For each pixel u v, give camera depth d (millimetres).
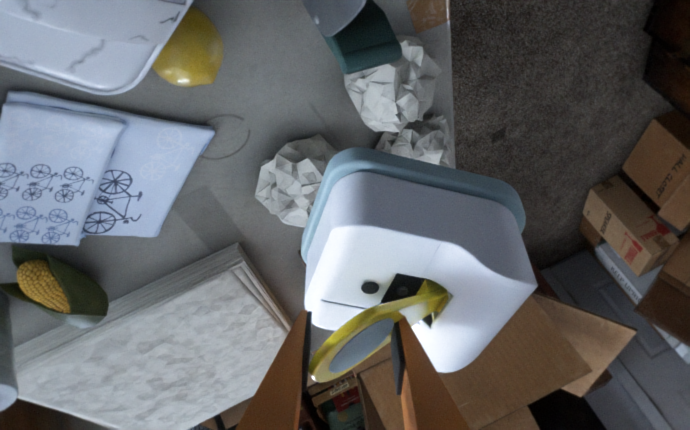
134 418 1009
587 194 3101
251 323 909
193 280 757
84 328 752
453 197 253
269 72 571
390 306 219
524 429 1036
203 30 448
